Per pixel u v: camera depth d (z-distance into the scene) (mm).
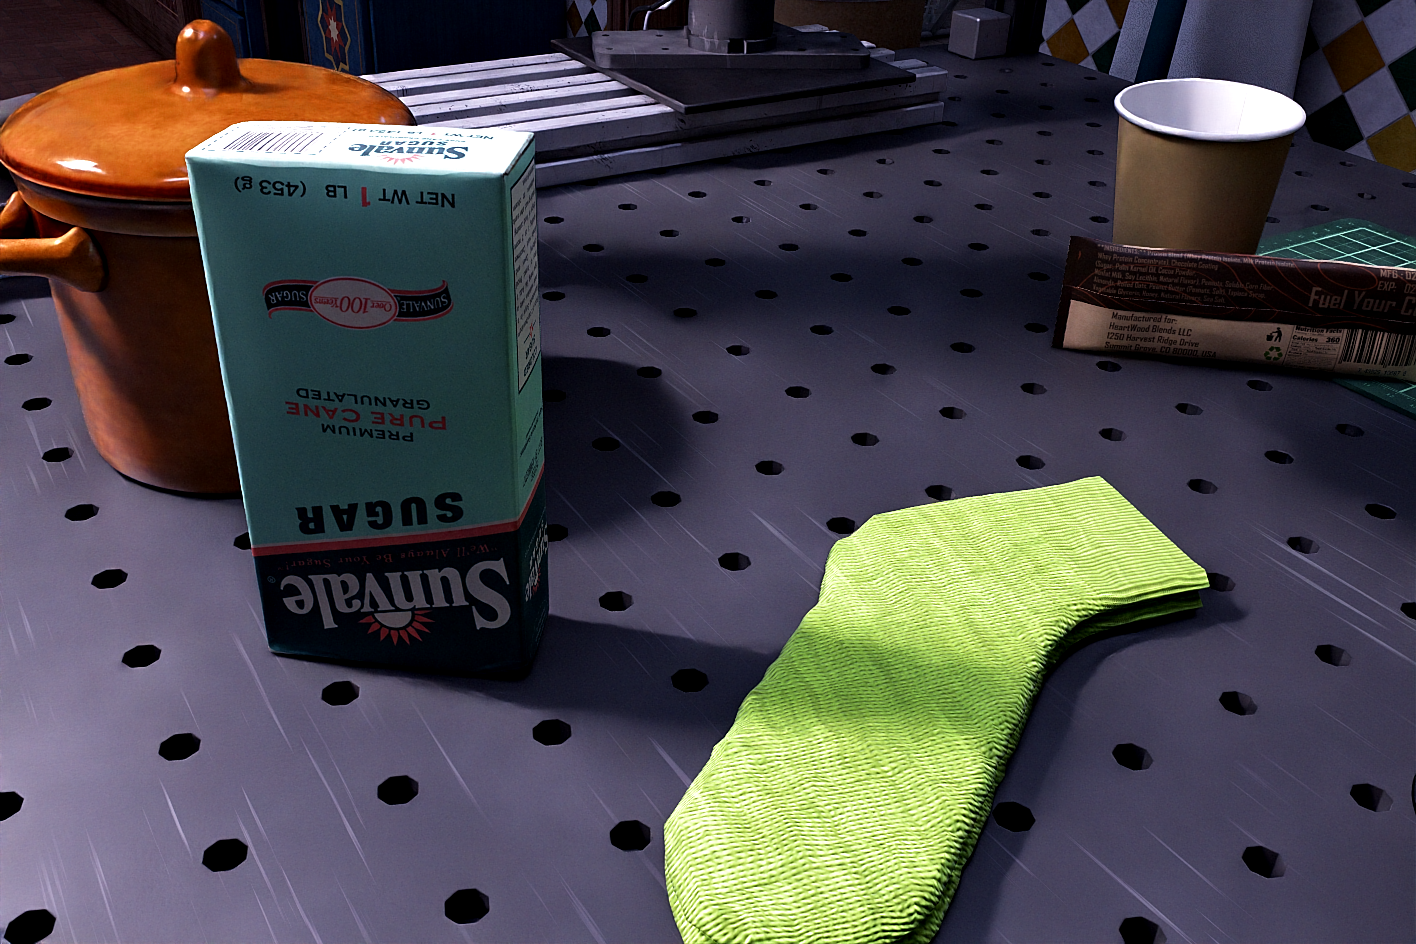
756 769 394
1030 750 429
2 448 565
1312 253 809
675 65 955
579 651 463
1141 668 466
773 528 534
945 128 1014
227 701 435
